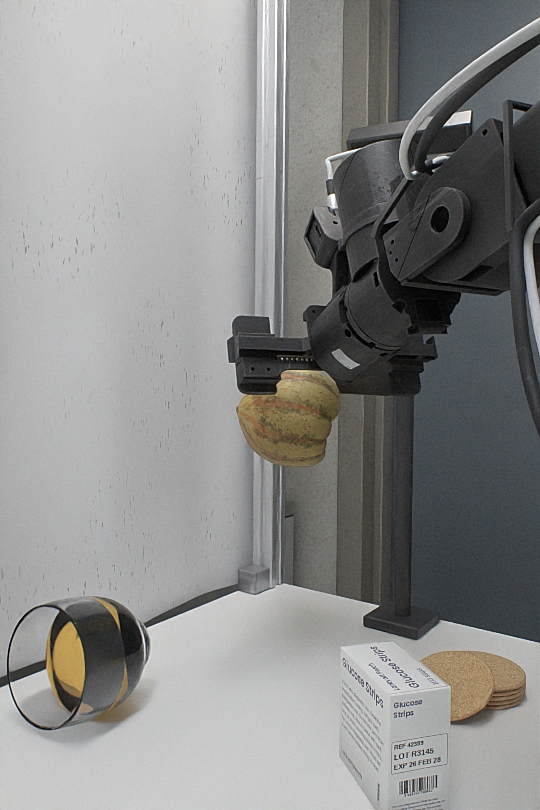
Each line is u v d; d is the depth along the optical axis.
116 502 0.609
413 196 0.357
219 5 0.730
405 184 0.343
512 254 0.261
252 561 0.806
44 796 0.374
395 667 0.383
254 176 0.791
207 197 0.726
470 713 0.454
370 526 1.156
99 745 0.428
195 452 0.723
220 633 0.625
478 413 1.098
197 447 0.726
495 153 0.288
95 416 0.589
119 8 0.602
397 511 0.643
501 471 1.077
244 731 0.447
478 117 1.088
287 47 0.762
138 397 0.635
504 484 1.075
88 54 0.576
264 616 0.673
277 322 0.760
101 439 0.594
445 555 1.138
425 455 1.157
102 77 0.588
